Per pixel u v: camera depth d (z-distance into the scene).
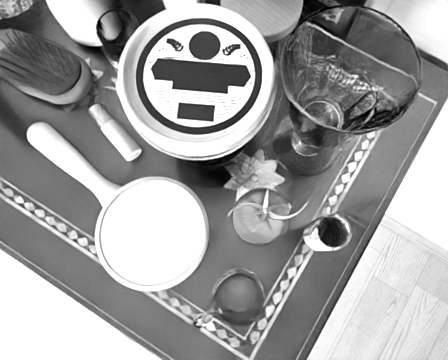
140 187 0.383
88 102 0.420
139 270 0.366
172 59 0.295
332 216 0.330
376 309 1.039
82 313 1.043
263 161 0.404
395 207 0.943
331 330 1.028
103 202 0.380
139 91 0.289
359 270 1.061
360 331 1.027
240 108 0.286
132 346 1.024
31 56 0.394
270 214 0.311
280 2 0.331
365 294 1.047
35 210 0.394
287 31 0.332
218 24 0.301
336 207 0.392
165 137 0.276
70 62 0.403
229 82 0.290
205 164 0.373
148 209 0.379
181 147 0.280
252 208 0.313
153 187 0.383
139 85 0.290
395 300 1.043
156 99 0.288
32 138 0.395
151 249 0.370
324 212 0.391
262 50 0.293
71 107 0.419
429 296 1.045
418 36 0.422
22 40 0.409
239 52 0.296
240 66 0.293
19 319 1.042
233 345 0.364
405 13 0.404
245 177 0.400
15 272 1.069
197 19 0.302
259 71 0.292
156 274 0.365
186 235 0.373
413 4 0.389
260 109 0.280
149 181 0.384
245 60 0.294
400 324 1.030
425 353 1.014
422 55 0.444
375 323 1.031
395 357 1.012
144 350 1.022
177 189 0.383
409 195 0.828
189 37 0.299
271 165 0.403
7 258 1.077
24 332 1.034
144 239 0.372
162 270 0.366
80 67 0.404
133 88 0.293
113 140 0.387
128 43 0.292
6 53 0.404
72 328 1.035
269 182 0.399
